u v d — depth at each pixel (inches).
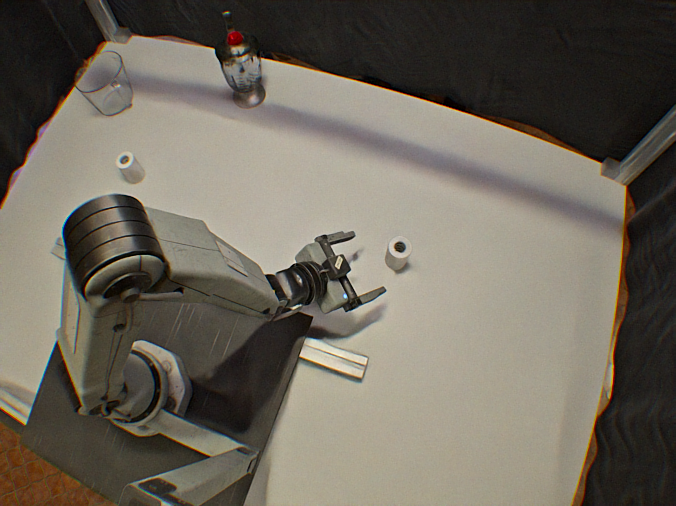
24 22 33.50
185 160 39.46
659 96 29.09
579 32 28.52
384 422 31.69
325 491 29.91
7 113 35.55
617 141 35.79
